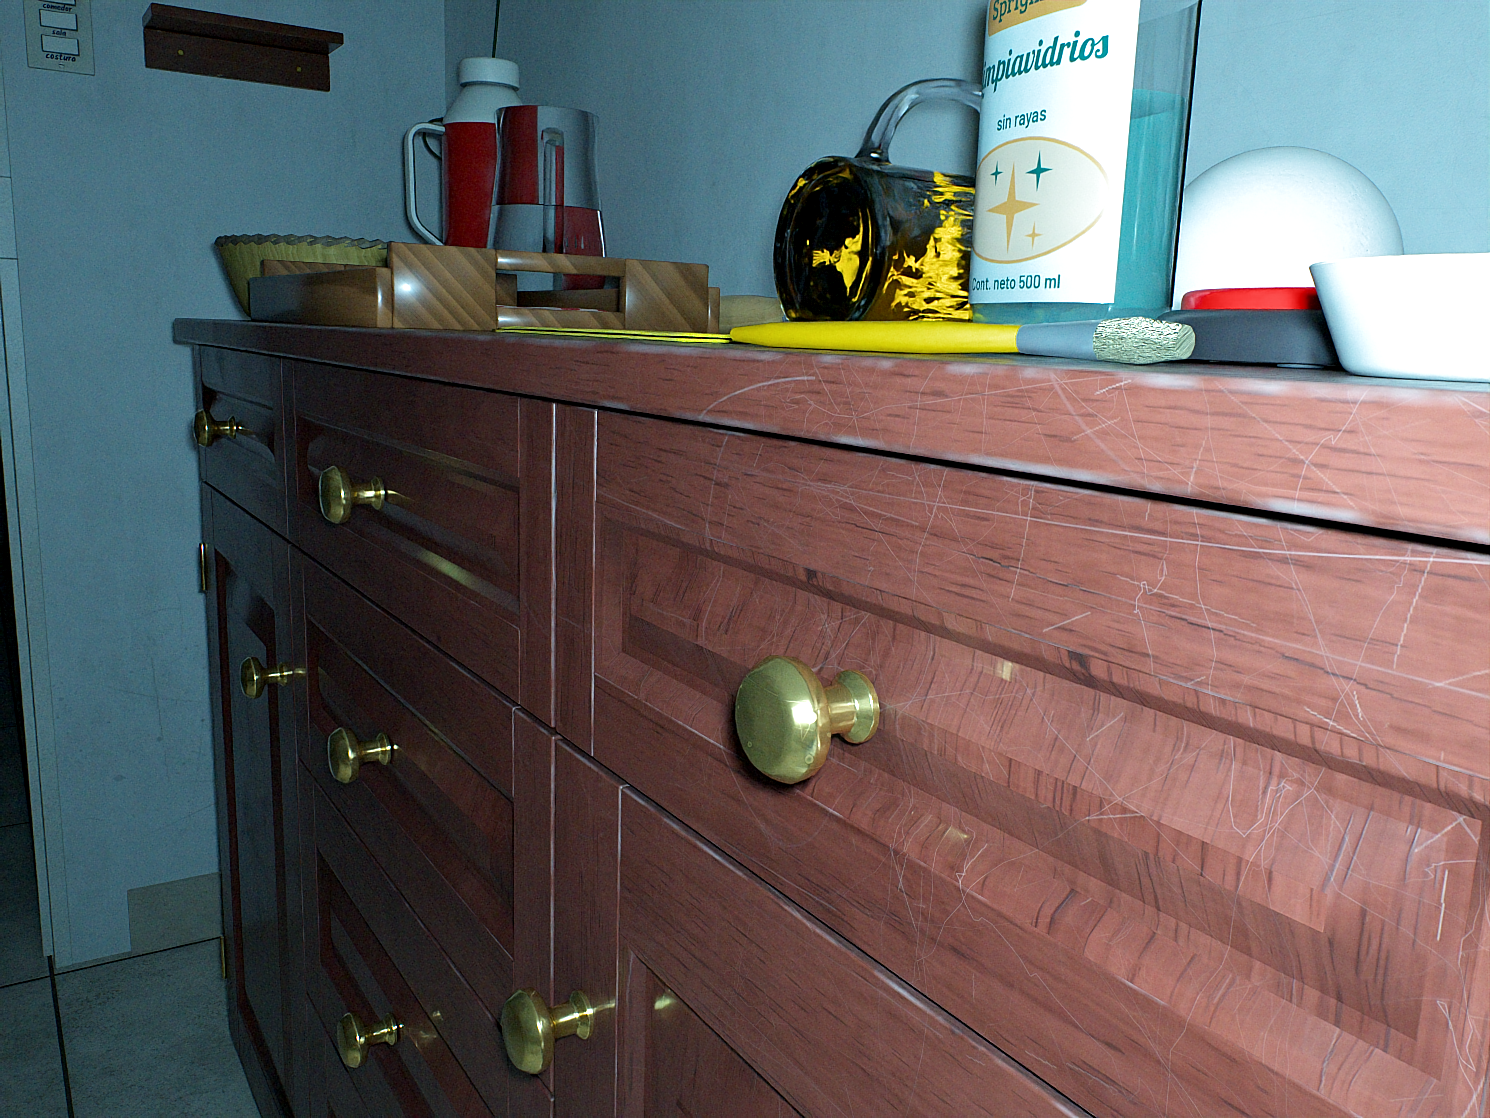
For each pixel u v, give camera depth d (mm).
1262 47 634
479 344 495
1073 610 255
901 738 308
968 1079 294
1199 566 227
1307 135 617
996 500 271
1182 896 242
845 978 335
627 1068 467
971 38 813
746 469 358
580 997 488
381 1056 790
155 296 1518
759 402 323
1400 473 179
